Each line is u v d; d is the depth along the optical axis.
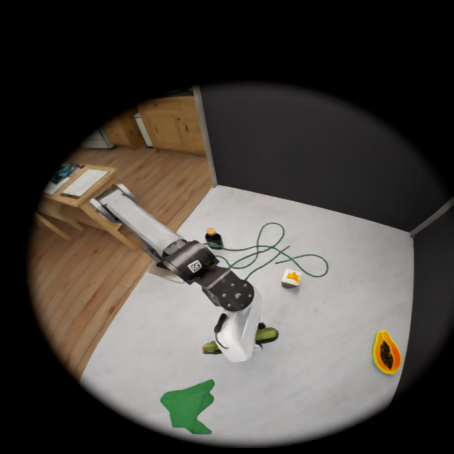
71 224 1.721
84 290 1.518
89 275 1.586
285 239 0.843
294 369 0.597
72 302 1.463
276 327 0.664
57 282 1.552
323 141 0.617
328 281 0.746
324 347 0.629
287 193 0.919
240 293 0.284
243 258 0.790
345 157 0.645
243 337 0.322
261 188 0.944
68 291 1.514
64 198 1.031
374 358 0.565
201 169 2.265
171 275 0.752
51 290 1.512
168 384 0.574
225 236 0.854
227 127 0.678
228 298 0.276
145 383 0.572
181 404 0.528
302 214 0.913
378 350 0.576
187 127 1.933
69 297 1.484
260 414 0.531
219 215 0.913
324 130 0.577
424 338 0.553
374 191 0.734
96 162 2.474
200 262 0.309
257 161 0.796
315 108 0.514
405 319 0.666
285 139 0.658
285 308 0.696
